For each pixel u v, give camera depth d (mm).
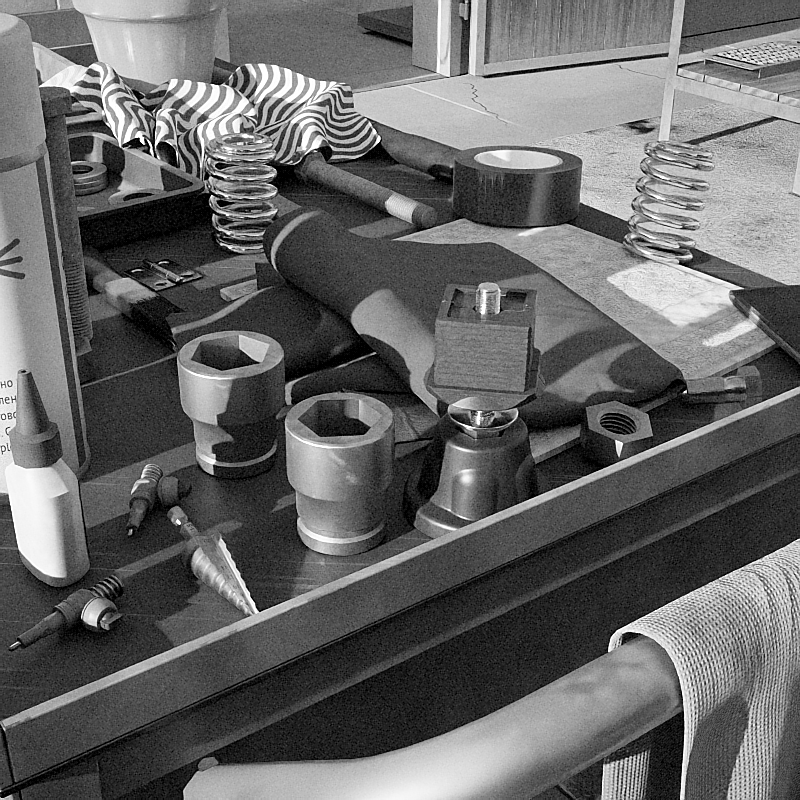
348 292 617
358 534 487
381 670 477
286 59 4805
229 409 518
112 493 530
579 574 532
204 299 720
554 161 850
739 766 361
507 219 812
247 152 755
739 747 359
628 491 517
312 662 451
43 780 392
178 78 1060
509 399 470
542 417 562
